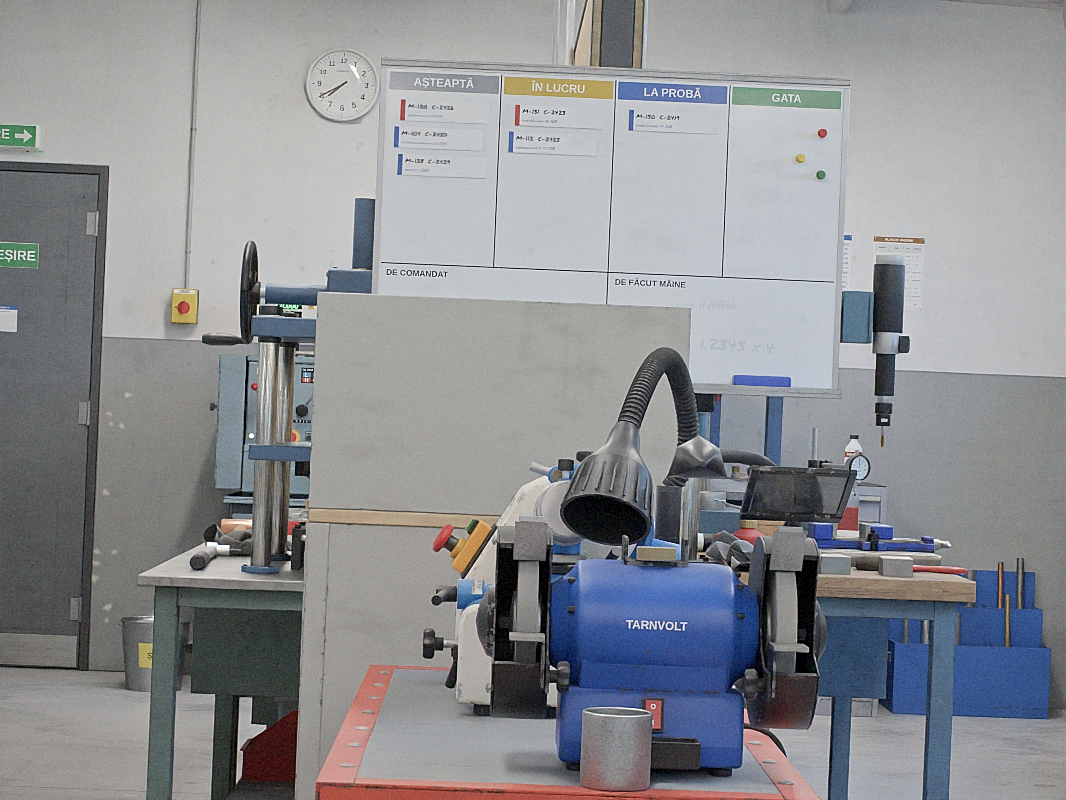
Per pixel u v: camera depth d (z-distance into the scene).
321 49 10.012
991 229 10.068
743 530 4.980
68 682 9.569
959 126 10.066
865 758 8.369
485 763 2.424
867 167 10.058
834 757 6.066
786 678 2.367
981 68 10.068
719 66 10.046
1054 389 10.072
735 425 10.044
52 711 8.696
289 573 4.895
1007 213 10.069
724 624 2.391
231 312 10.003
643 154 4.698
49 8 9.990
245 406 9.525
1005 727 9.390
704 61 10.045
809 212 4.705
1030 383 10.070
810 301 4.705
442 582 3.406
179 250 9.999
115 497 9.992
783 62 10.051
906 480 10.059
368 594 3.403
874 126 10.059
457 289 4.691
